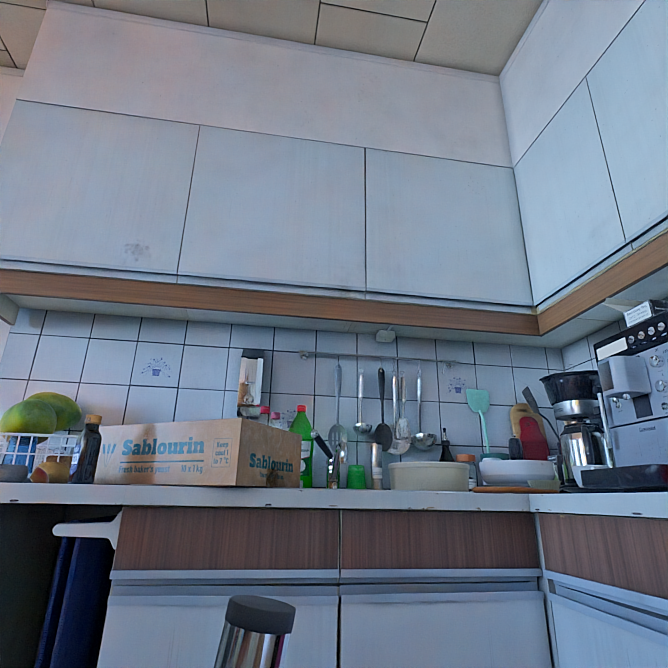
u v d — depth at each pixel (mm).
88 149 1408
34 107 1428
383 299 1417
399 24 1645
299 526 898
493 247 1539
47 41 1525
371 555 901
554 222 1408
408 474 1090
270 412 1541
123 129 1455
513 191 1641
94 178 1377
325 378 1614
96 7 1607
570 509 842
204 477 873
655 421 839
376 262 1441
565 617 864
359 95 1678
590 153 1268
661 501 655
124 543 838
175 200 1398
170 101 1524
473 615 895
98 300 1280
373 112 1660
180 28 1640
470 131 1709
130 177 1399
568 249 1332
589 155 1272
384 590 897
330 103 1640
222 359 1576
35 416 1193
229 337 1607
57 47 1523
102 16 1601
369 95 1686
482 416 1629
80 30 1564
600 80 1250
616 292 1172
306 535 894
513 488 996
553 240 1407
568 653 849
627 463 898
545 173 1475
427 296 1448
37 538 1171
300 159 1531
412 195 1558
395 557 907
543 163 1490
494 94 1801
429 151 1640
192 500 863
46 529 1218
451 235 1527
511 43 1706
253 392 1463
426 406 1642
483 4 1574
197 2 1585
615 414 938
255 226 1413
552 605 903
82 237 1306
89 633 987
